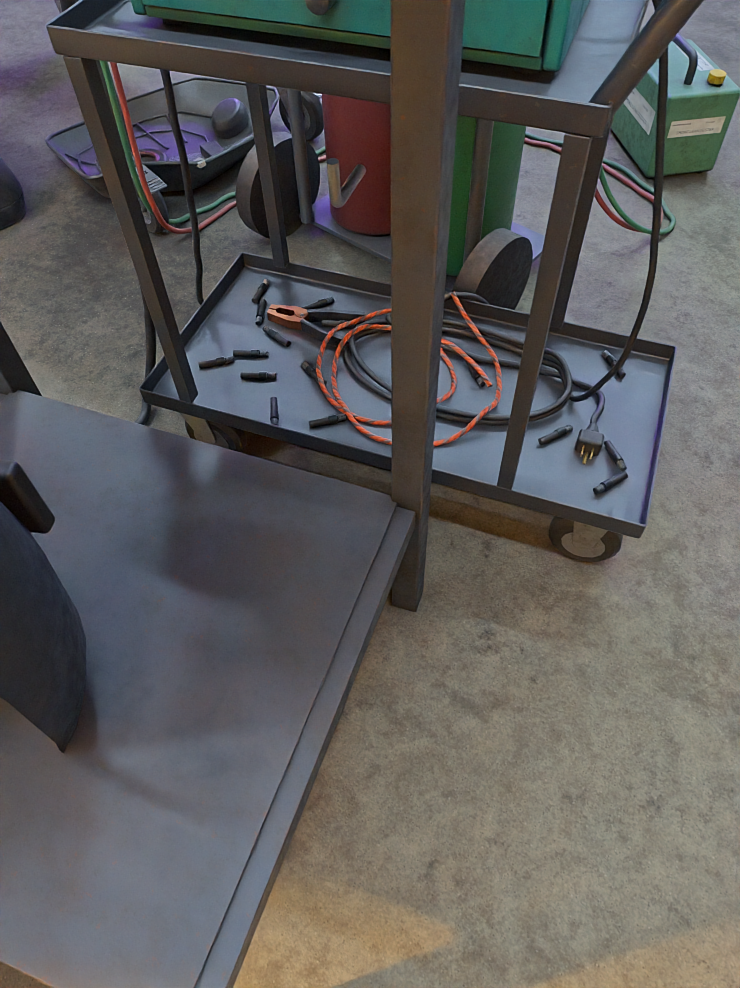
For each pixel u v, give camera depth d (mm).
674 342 1306
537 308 692
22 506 593
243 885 587
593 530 963
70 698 596
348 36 619
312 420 1023
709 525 1075
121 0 716
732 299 1372
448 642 975
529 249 1239
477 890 800
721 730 898
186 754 645
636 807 847
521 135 1175
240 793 625
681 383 1246
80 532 787
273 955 768
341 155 1319
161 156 1694
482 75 608
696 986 743
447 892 800
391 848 828
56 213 1585
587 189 915
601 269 1431
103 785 631
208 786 629
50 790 629
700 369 1265
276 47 648
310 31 626
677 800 851
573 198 594
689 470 1136
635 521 924
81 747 651
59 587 600
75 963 553
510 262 1206
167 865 593
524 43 572
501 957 763
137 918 570
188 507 804
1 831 610
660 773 869
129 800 623
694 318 1342
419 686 940
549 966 757
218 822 611
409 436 704
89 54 644
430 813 849
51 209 1595
